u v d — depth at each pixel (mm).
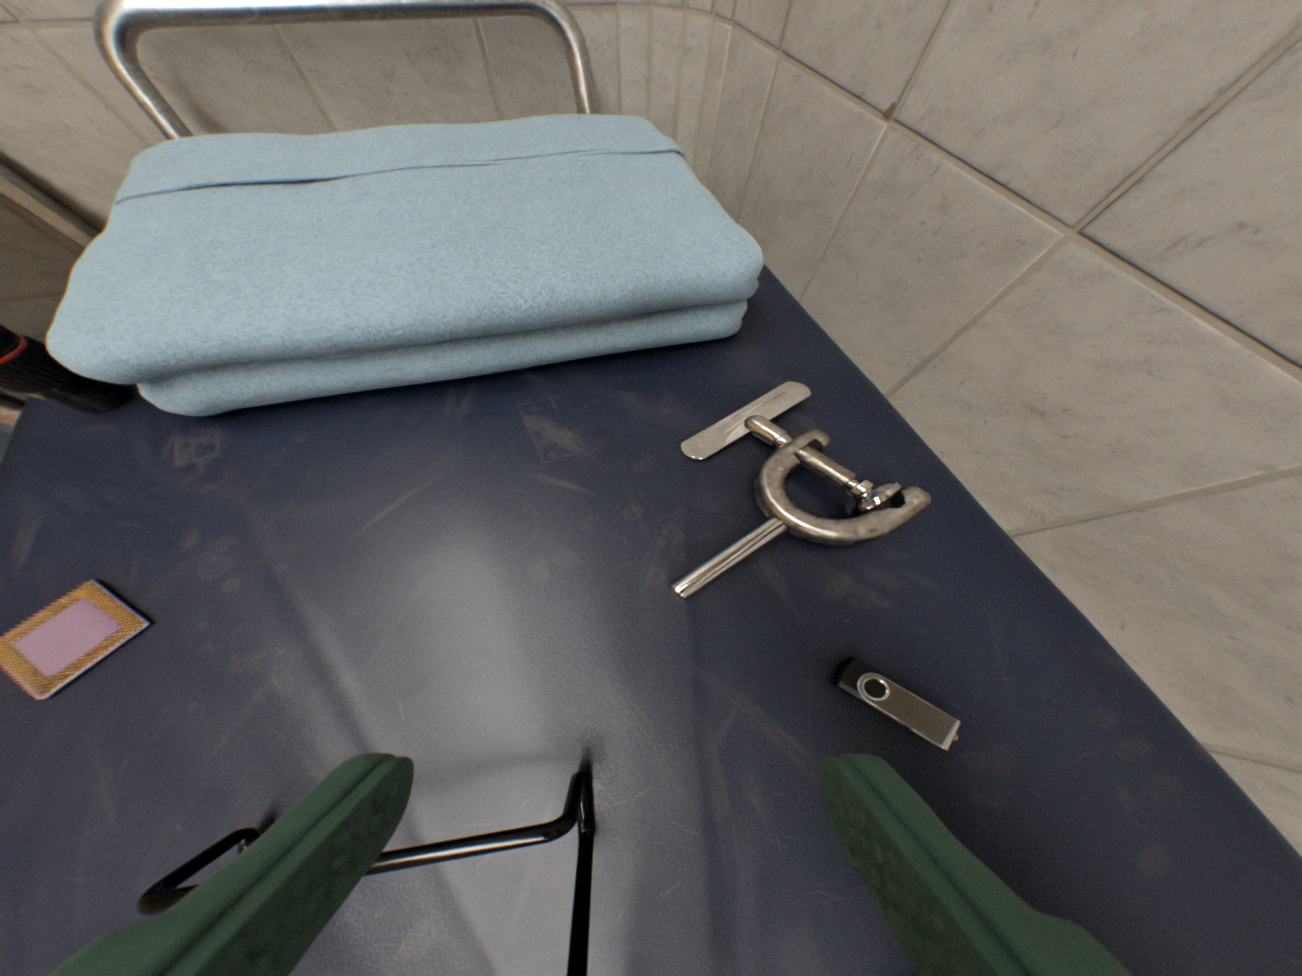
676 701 198
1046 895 167
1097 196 239
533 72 519
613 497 254
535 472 262
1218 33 185
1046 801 183
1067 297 269
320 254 238
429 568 229
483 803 177
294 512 242
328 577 224
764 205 522
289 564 226
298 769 181
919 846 59
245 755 183
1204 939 162
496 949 155
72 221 520
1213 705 274
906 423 294
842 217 417
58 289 608
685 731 191
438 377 279
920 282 361
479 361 273
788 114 432
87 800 173
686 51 516
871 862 65
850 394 302
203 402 251
